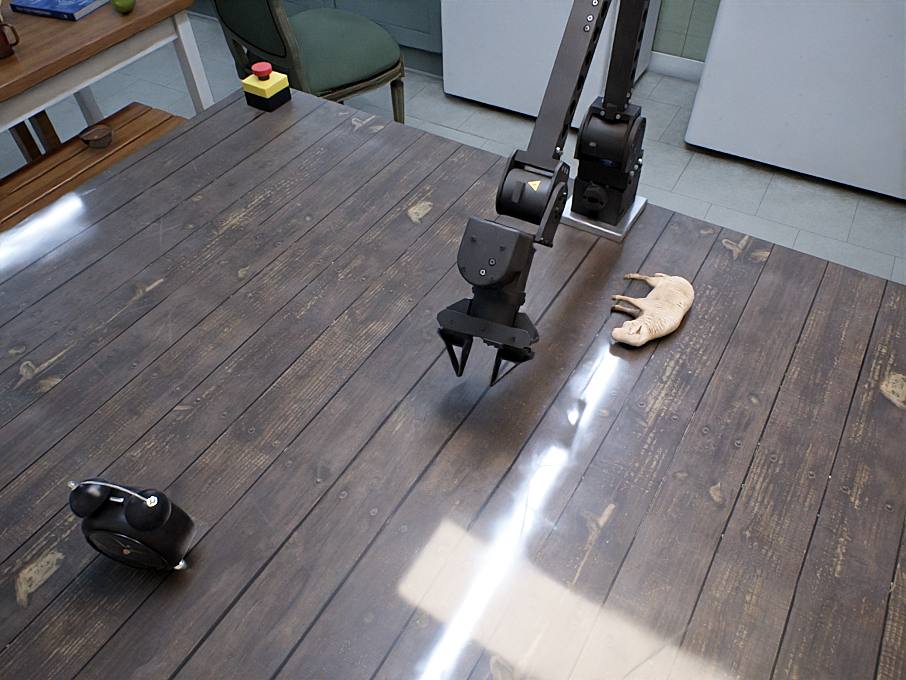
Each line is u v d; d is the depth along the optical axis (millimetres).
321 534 793
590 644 705
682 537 782
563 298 1047
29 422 908
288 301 1054
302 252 1132
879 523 789
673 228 1156
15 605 743
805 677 680
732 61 2379
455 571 760
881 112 2250
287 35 2053
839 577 747
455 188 1244
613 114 995
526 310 1031
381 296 1058
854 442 863
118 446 880
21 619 733
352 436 884
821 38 2197
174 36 2025
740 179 2564
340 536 791
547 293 1055
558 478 836
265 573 762
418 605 735
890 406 900
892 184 2381
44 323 1032
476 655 700
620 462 850
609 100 995
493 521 800
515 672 688
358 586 750
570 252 1119
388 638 713
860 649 697
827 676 680
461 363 816
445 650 704
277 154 1331
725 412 898
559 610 729
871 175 2397
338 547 782
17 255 1140
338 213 1201
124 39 1847
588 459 854
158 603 742
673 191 2521
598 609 729
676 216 1177
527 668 690
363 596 743
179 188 1260
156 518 676
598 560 765
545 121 771
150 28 1947
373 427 893
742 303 1033
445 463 854
